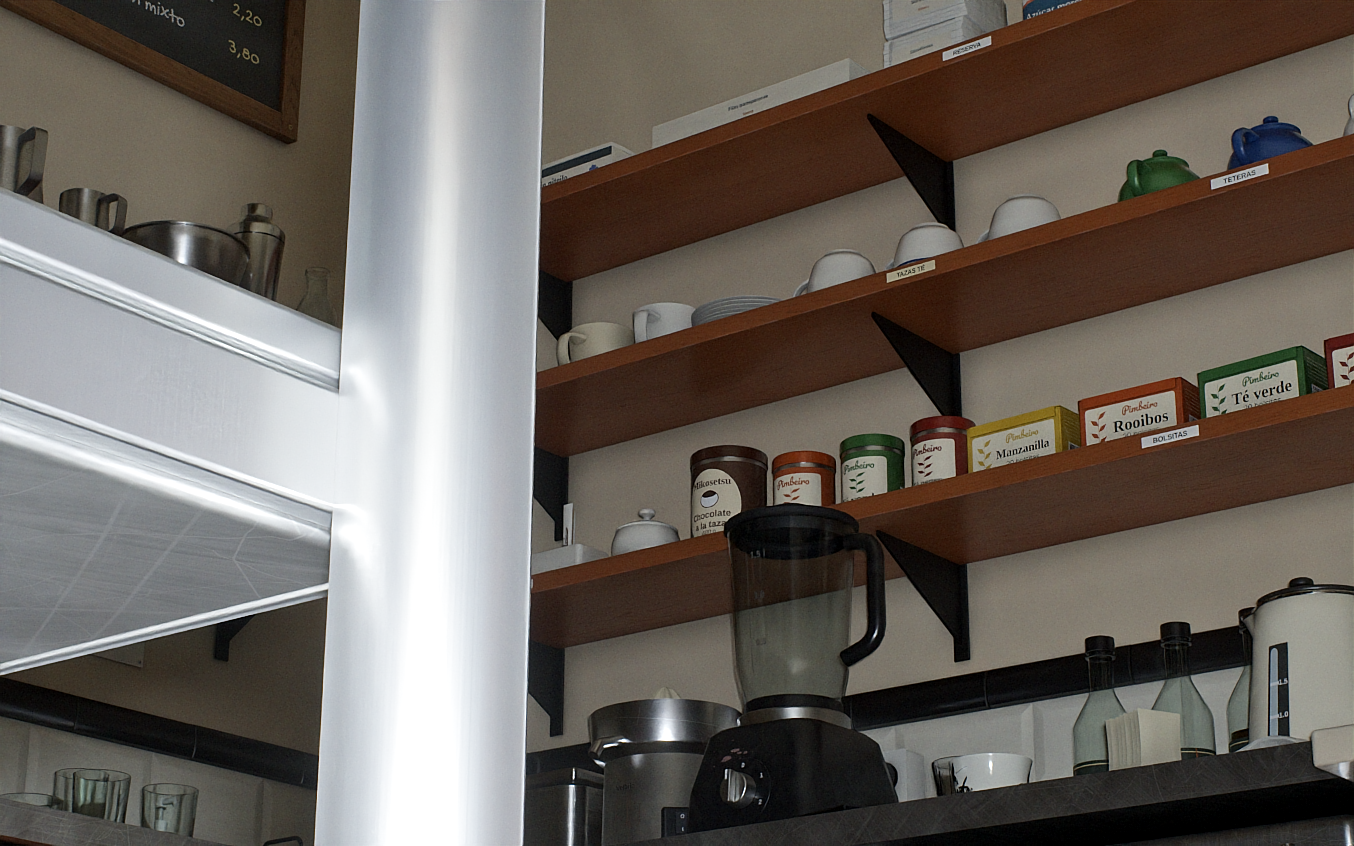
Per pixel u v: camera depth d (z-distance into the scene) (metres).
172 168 3.695
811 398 3.514
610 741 3.025
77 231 0.305
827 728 2.843
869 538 2.920
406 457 0.313
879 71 3.284
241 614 0.356
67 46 3.586
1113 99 3.302
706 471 3.360
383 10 0.337
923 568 3.210
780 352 3.377
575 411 3.586
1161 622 3.083
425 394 0.315
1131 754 2.403
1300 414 2.777
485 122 0.330
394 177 0.327
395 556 0.309
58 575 0.339
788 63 3.713
